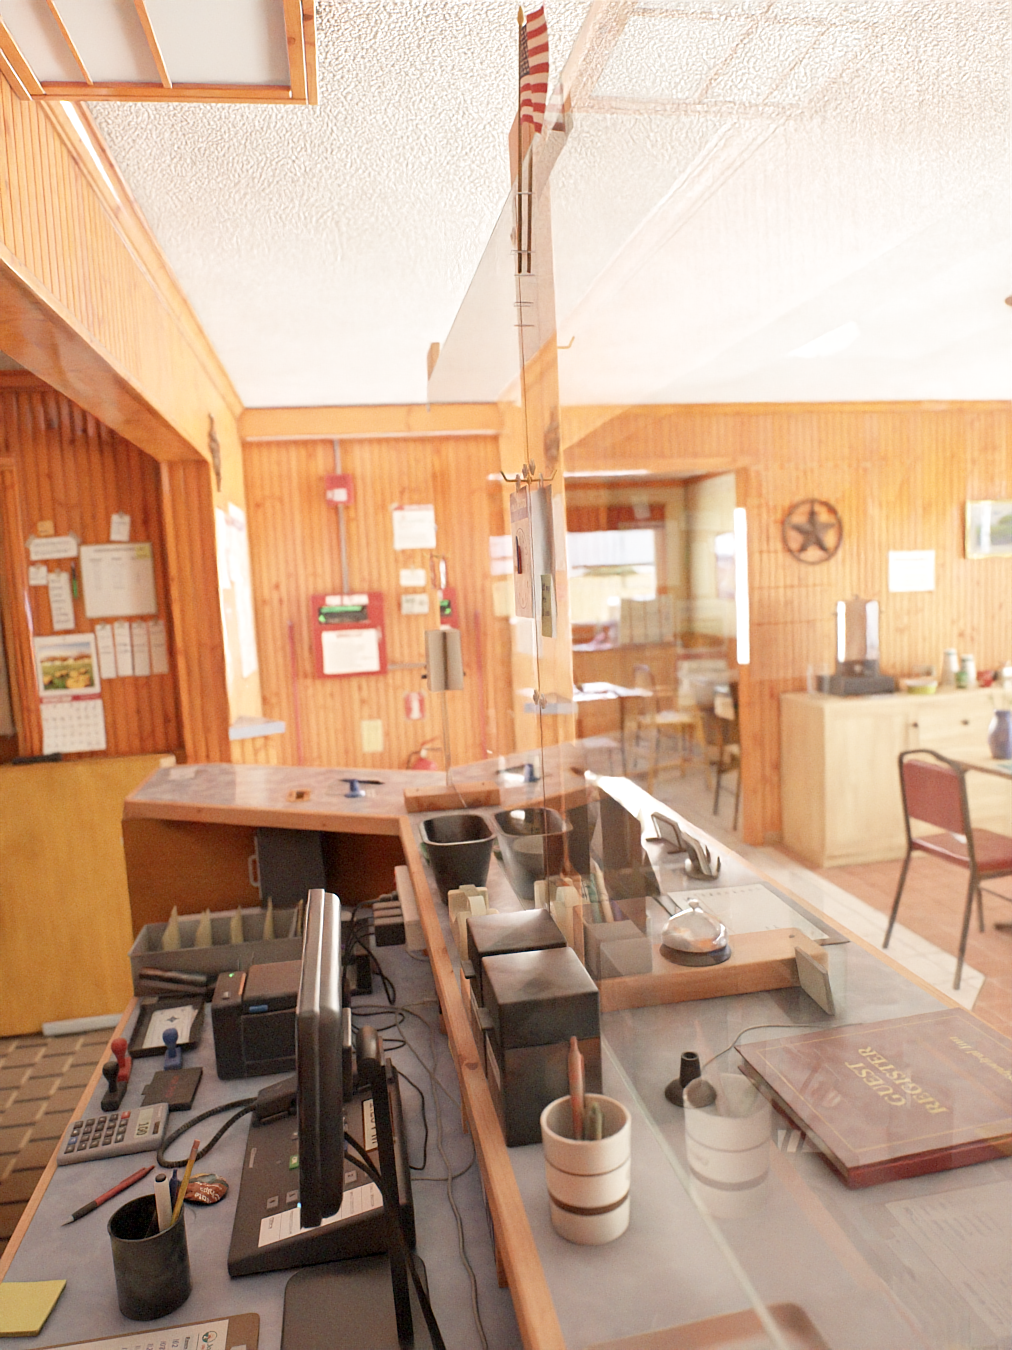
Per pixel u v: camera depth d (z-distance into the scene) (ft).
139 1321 3.332
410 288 9.094
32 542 10.885
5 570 10.870
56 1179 4.194
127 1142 4.369
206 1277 3.544
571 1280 2.157
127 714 11.288
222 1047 4.970
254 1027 4.992
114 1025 11.294
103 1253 3.697
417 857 5.617
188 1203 3.993
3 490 10.743
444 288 9.151
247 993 5.019
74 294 5.424
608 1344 1.887
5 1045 10.964
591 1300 2.092
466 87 5.387
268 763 11.531
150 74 4.486
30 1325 3.293
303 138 5.902
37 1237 3.805
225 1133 4.512
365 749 15.951
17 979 11.024
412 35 4.831
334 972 2.844
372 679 15.859
